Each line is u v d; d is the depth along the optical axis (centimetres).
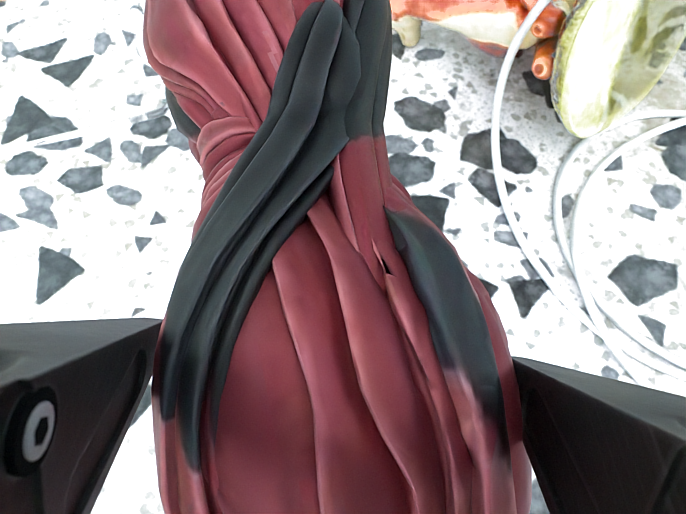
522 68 29.3
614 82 23.6
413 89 28.8
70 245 25.0
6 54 30.5
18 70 29.9
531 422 9.3
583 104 22.1
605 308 22.7
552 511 8.1
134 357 8.3
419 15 26.7
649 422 6.2
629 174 26.1
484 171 26.3
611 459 6.8
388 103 28.4
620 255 24.2
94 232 25.2
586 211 25.2
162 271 24.3
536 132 27.3
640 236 24.6
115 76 29.6
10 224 25.5
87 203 26.0
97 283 24.1
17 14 32.0
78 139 27.7
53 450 5.7
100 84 29.4
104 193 26.2
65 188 26.4
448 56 29.8
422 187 26.0
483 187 25.9
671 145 26.8
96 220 25.5
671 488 5.8
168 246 24.8
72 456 6.3
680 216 25.0
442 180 26.2
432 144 27.1
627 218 25.0
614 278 23.7
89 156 27.2
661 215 25.1
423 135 27.4
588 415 7.4
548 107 28.1
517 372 9.9
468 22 25.1
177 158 27.1
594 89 22.3
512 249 24.4
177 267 24.4
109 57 30.3
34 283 24.1
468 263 24.2
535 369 9.2
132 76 29.6
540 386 8.9
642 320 22.8
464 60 29.6
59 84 29.4
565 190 25.8
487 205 25.5
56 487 5.9
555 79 21.5
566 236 24.7
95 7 32.1
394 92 28.7
